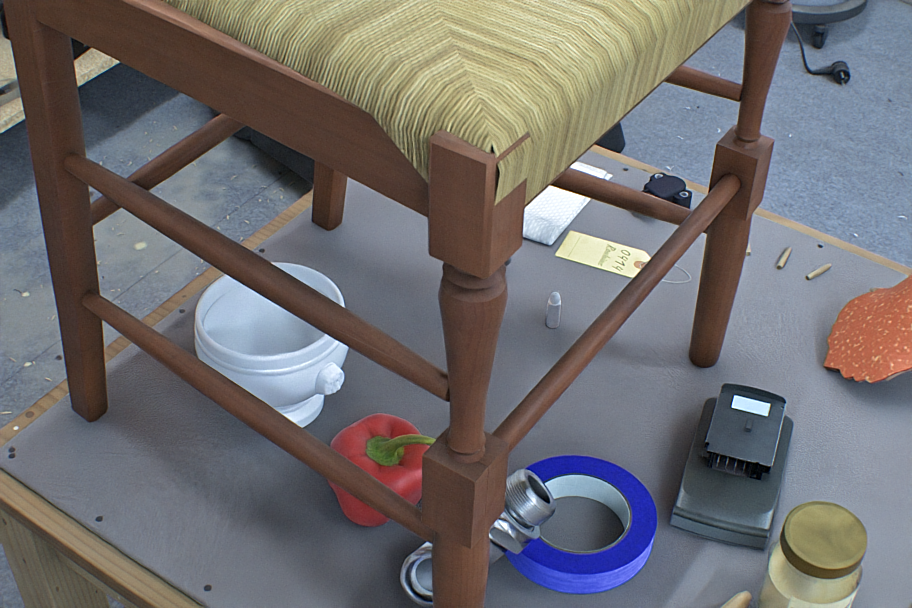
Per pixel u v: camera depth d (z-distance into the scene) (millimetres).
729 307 1067
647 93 701
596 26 643
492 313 632
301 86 632
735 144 970
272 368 964
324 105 628
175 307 1169
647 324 1156
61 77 815
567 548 953
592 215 1285
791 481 1008
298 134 654
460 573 761
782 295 1193
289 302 742
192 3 680
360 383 1088
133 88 2362
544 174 619
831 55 2535
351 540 954
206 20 674
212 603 903
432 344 1129
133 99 2330
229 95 677
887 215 2097
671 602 913
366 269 1209
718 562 943
